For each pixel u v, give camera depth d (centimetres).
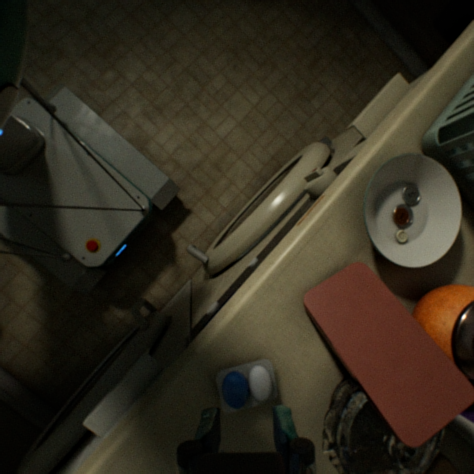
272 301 28.9
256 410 28.6
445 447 32.7
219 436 19.9
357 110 131.5
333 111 129.3
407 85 48.4
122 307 113.1
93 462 26.8
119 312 112.9
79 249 89.9
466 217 33.1
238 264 57.2
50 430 68.9
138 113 114.2
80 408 50.7
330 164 58.2
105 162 91.4
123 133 113.2
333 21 129.4
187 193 117.7
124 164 98.4
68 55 109.4
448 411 22.2
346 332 26.0
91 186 90.6
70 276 95.3
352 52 131.1
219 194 120.0
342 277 28.5
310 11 127.4
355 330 26.0
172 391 27.1
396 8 135.4
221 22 120.2
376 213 30.1
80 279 96.1
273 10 124.3
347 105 130.6
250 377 27.0
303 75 126.8
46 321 108.0
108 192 91.5
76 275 95.6
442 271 32.5
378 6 133.8
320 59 128.2
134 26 113.9
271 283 28.9
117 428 29.1
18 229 92.4
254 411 28.5
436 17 139.6
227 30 120.7
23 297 106.6
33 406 101.5
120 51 112.9
